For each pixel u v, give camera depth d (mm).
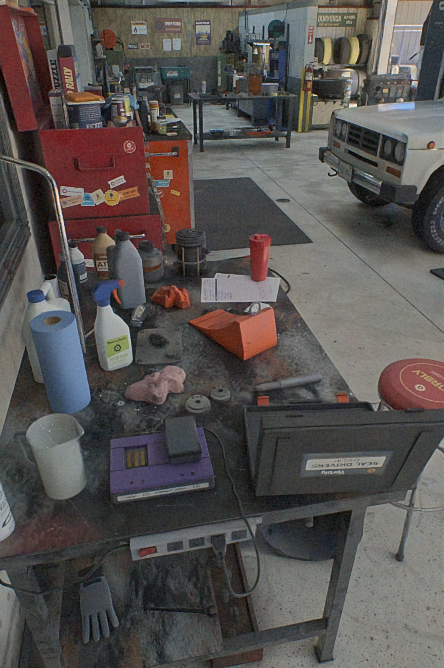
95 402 1352
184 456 1062
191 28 13695
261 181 6767
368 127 4466
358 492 1081
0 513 954
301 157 8069
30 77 2583
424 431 865
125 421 1285
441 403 1612
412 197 4082
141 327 1699
